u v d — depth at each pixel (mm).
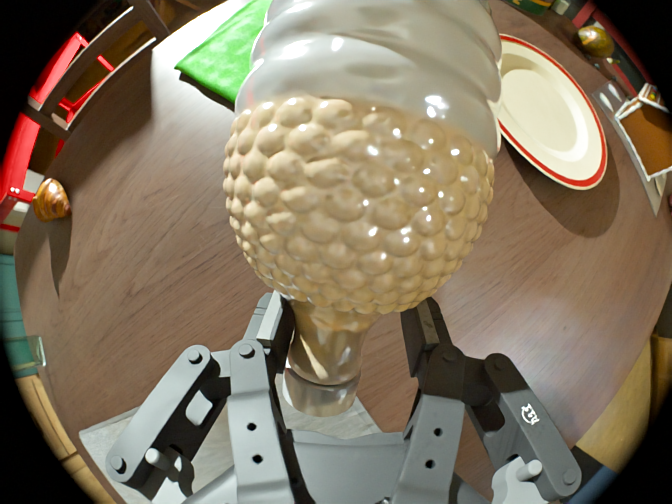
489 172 64
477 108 51
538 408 53
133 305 214
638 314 192
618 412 802
